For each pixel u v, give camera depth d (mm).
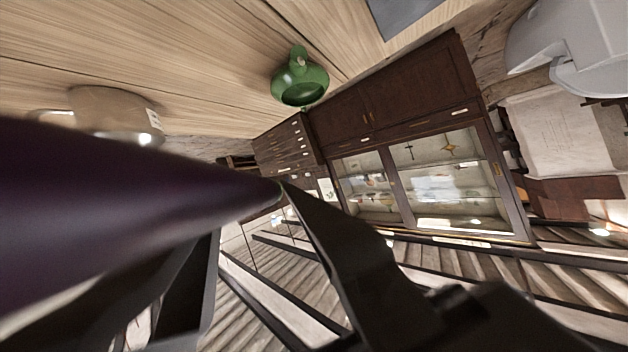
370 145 1337
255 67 181
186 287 63
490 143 891
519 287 2103
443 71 940
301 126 1626
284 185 91
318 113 1587
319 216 61
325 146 1648
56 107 180
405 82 1072
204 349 2193
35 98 162
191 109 243
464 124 942
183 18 116
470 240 1043
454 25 895
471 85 876
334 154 1596
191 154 2589
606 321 1450
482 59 1361
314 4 125
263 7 120
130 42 125
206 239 75
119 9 103
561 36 761
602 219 2583
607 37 639
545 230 3213
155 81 171
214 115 277
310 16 134
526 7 871
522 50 938
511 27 997
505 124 2813
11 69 128
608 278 2052
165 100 208
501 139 2909
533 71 1880
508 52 1018
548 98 1922
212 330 2466
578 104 1807
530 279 2251
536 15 836
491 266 2609
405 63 1044
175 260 53
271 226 6688
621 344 1310
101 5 100
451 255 2944
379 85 1178
